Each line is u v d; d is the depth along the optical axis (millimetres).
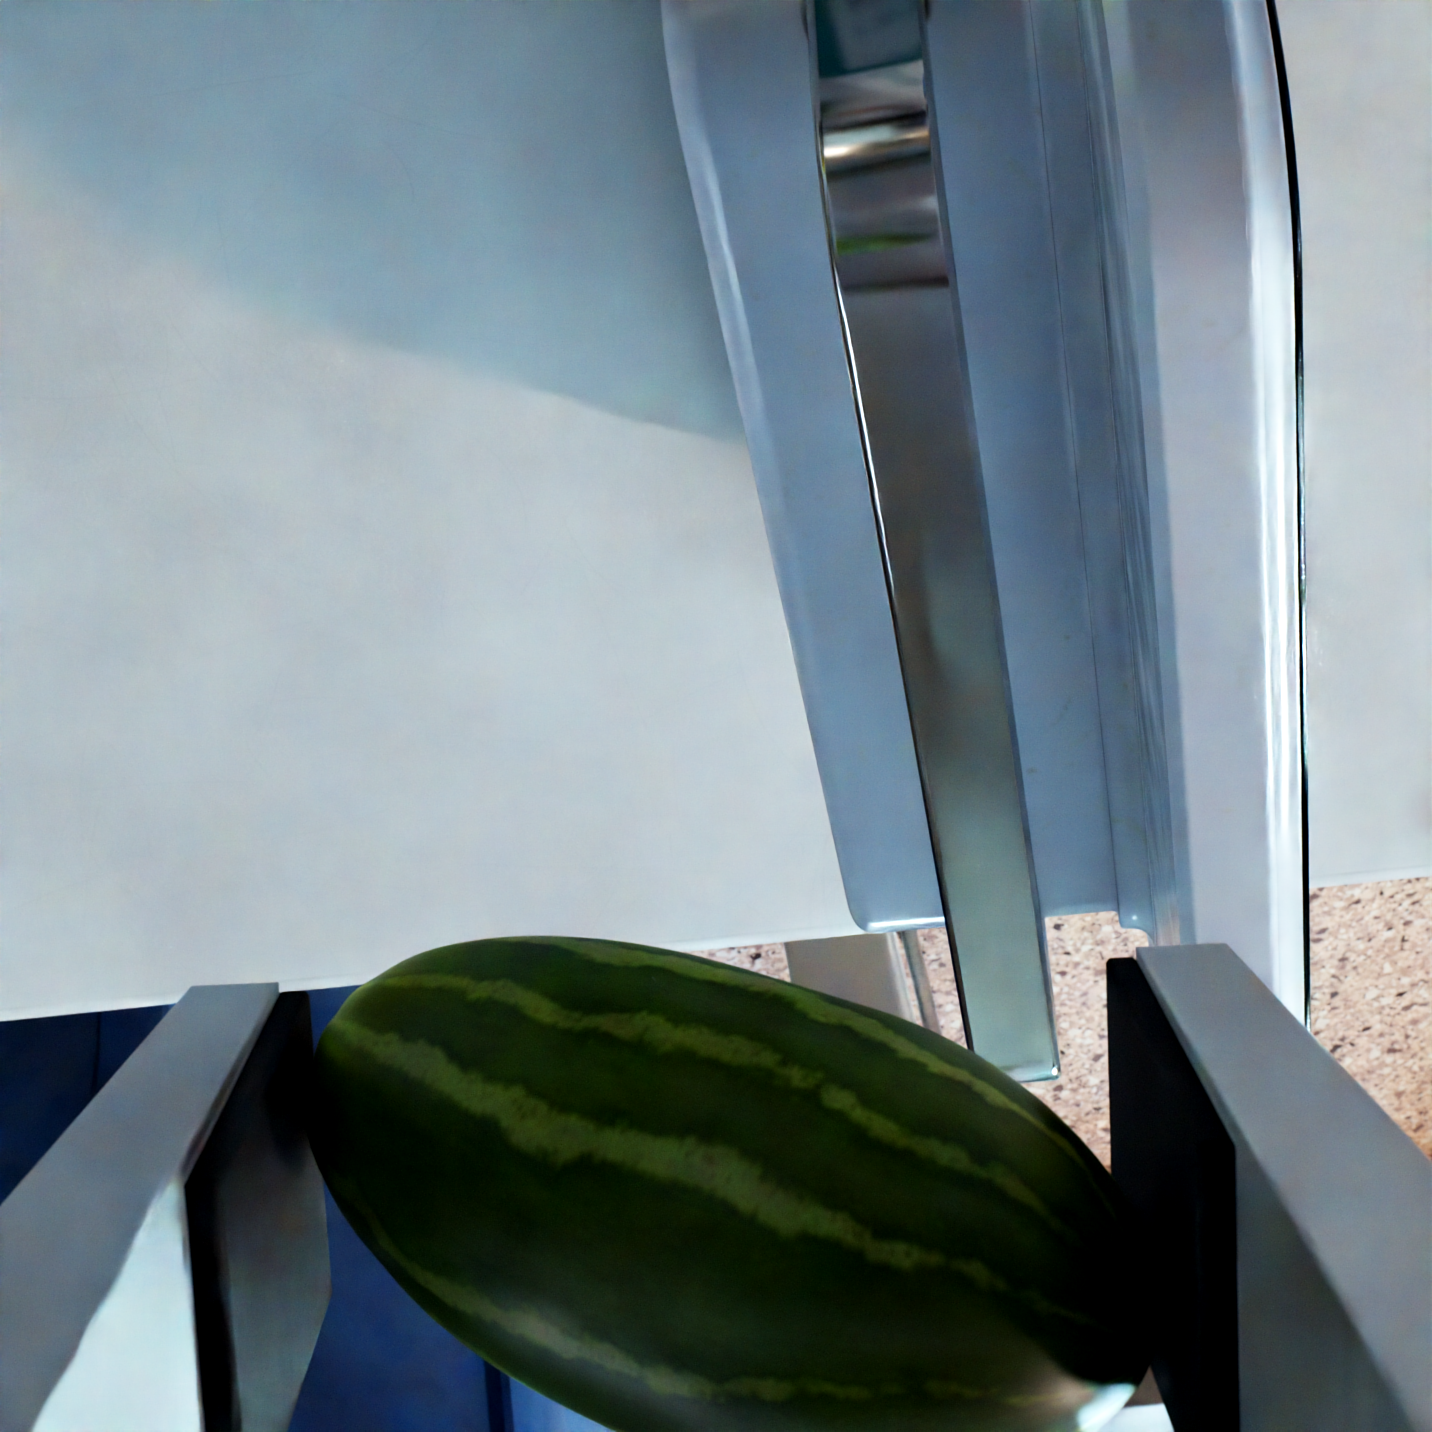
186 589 497
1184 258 233
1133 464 281
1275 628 273
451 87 425
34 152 426
